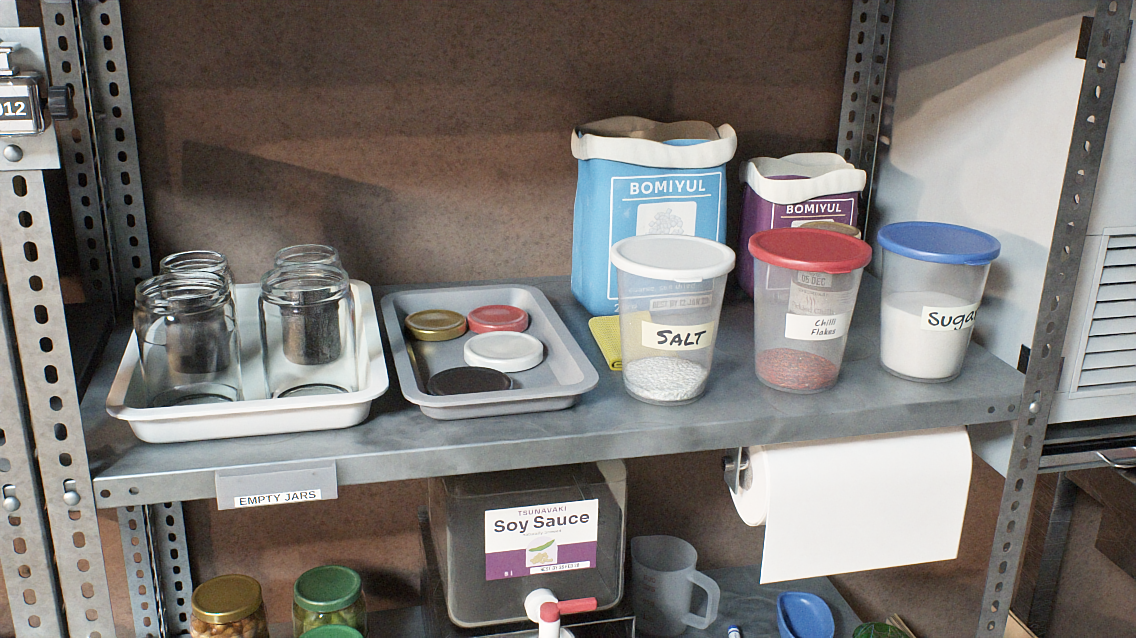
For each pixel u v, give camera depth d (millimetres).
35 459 855
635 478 1531
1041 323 1026
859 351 1148
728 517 1594
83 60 1137
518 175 1331
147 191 1235
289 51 1216
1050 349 1040
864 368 1105
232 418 917
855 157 1405
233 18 1190
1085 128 960
